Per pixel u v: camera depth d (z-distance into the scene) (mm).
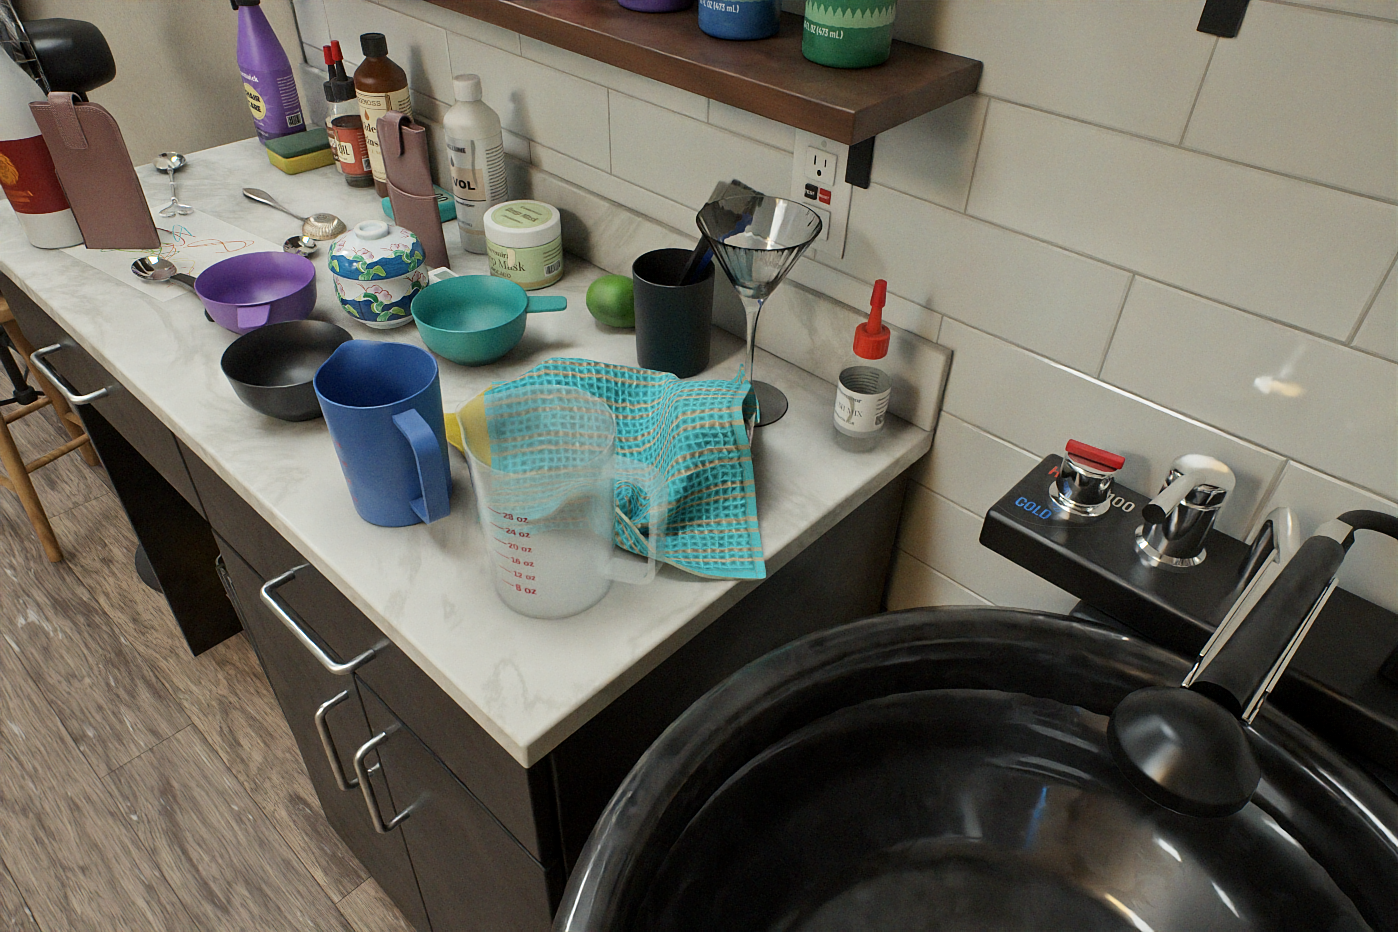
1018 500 791
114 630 1890
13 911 1466
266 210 1298
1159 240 724
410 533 816
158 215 1276
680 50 758
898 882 743
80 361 1177
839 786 741
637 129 1060
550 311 1004
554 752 710
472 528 823
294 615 1004
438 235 1140
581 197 1157
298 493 853
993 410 898
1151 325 758
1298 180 647
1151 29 665
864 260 924
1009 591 986
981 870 751
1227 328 719
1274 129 642
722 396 819
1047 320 818
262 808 1601
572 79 1097
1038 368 845
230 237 1233
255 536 964
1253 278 691
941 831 759
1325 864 625
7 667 1816
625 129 1073
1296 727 638
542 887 814
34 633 1880
